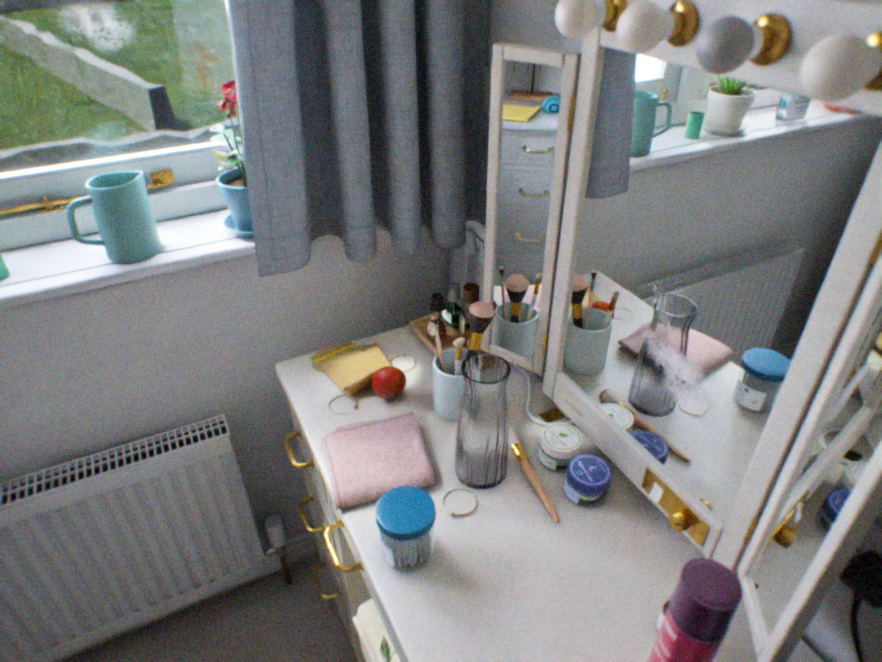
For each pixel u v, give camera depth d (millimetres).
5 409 1105
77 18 1006
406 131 964
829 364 561
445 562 813
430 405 1068
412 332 1251
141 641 1496
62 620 1293
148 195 1164
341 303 1320
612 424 888
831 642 711
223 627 1524
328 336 1349
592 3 634
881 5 442
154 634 1510
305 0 923
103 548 1245
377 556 821
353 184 980
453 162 1010
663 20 563
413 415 1014
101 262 1059
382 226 1161
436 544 836
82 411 1175
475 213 1190
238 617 1545
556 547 830
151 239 1059
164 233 1152
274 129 896
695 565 547
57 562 1205
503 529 855
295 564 1668
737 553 723
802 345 572
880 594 601
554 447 918
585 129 766
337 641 1493
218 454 1249
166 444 1221
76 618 1303
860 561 616
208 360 1243
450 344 1205
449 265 1402
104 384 1167
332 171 1070
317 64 974
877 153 471
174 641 1495
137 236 1035
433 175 1039
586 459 897
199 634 1509
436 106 964
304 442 1139
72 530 1189
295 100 897
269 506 1534
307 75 982
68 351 1103
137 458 1197
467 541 839
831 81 419
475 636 730
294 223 990
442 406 1021
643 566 806
